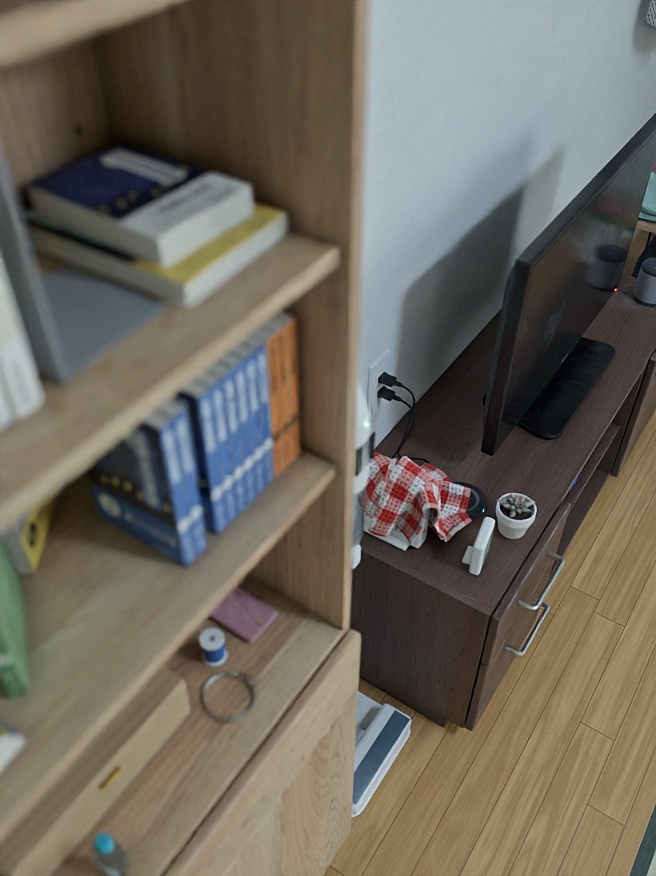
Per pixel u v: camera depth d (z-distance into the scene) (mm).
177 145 726
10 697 664
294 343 773
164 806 898
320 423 840
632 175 1674
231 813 910
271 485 841
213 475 740
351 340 747
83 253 654
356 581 1576
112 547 781
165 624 717
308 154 650
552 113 1837
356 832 1560
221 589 746
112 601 735
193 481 715
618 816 1582
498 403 1503
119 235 623
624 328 2015
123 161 690
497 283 1977
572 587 1980
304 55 600
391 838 1552
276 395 782
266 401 771
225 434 730
